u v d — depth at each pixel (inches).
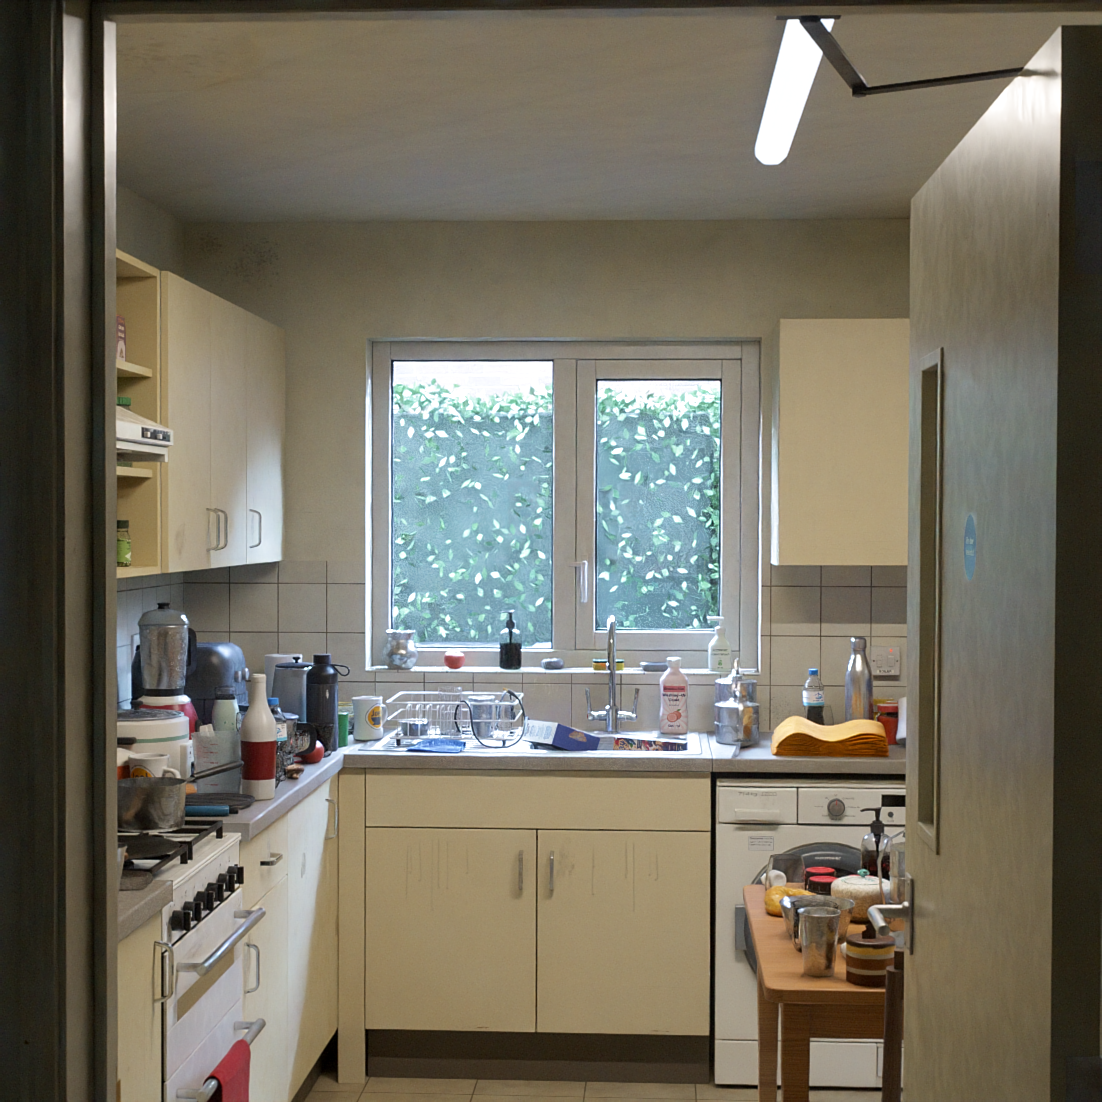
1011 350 72.20
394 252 219.23
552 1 61.74
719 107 157.85
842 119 162.41
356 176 190.33
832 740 195.50
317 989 186.31
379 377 224.45
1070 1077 64.83
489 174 188.96
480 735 204.73
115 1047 64.59
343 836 197.50
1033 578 68.01
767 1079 156.18
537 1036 199.21
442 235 218.85
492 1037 199.49
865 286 216.13
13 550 59.68
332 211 212.11
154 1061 126.04
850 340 203.84
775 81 139.81
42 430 59.60
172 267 215.53
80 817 62.05
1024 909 69.30
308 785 176.84
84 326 62.22
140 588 202.92
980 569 78.49
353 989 197.85
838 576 217.15
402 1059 200.13
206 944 139.27
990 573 76.27
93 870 63.45
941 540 88.49
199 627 221.71
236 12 62.42
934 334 90.94
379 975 197.65
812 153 177.53
